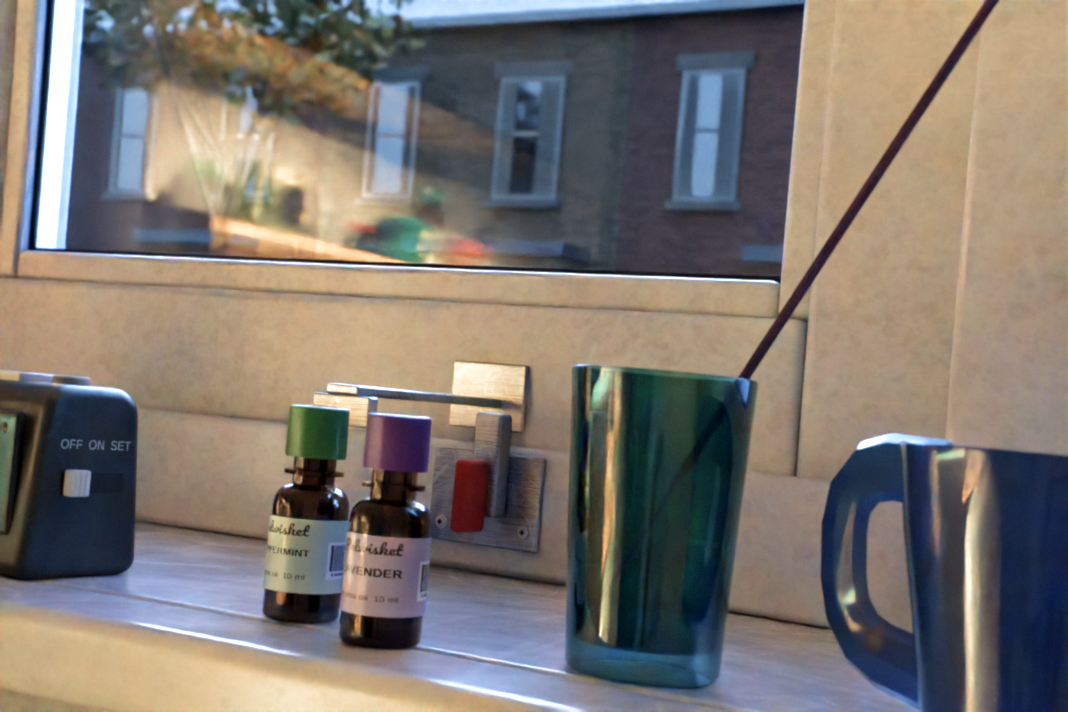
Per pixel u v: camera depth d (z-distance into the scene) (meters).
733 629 0.541
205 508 0.722
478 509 0.621
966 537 0.544
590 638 0.487
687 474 0.599
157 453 0.740
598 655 0.454
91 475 0.529
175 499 0.732
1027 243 0.540
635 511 0.609
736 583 0.586
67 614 0.456
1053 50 0.540
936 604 0.547
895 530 0.556
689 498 0.598
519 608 0.543
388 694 0.394
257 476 0.708
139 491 0.744
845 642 0.537
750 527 0.584
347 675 0.402
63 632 0.452
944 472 0.550
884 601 0.557
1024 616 0.533
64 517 0.522
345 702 0.400
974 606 0.541
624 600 0.596
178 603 0.490
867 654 0.513
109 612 0.459
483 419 0.631
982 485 0.542
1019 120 0.544
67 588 0.502
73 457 0.523
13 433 0.515
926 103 0.400
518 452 0.639
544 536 0.629
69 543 0.524
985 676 0.492
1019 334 0.539
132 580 0.533
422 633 0.466
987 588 0.539
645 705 0.383
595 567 0.616
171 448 0.735
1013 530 0.536
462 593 0.571
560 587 0.619
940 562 0.548
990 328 0.544
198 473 0.726
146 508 0.741
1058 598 0.527
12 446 0.515
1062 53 0.539
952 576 0.545
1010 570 0.536
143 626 0.442
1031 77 0.543
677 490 0.600
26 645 0.458
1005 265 0.543
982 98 0.551
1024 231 0.541
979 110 0.552
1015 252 0.542
